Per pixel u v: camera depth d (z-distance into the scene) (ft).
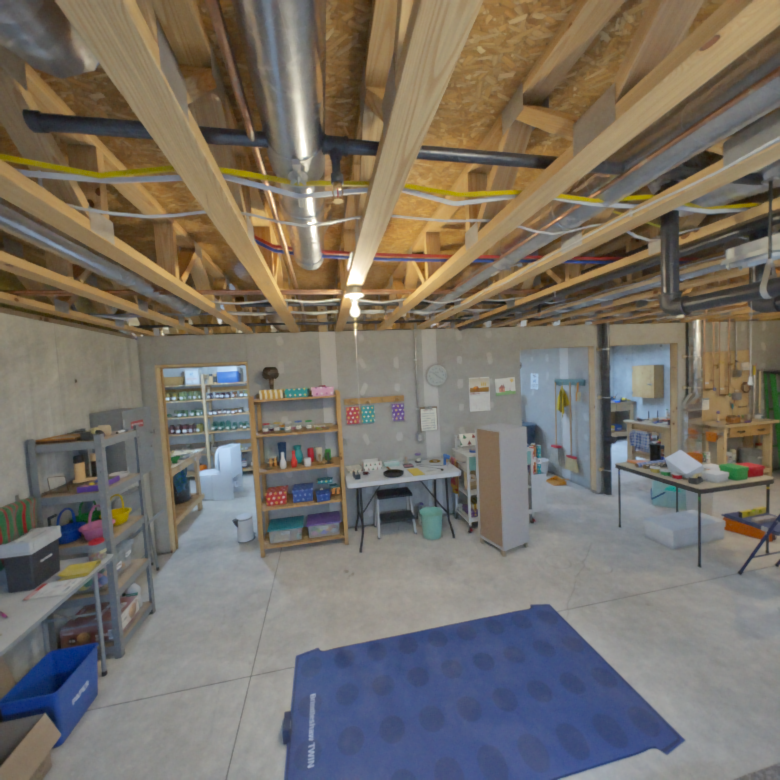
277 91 2.068
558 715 5.593
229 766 5.161
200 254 6.943
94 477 7.926
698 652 6.724
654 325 15.305
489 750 5.139
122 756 5.362
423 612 8.232
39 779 5.039
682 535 10.468
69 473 7.971
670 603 8.113
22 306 6.592
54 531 6.387
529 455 12.356
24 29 1.779
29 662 6.650
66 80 3.078
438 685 6.211
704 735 5.242
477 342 13.657
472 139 4.143
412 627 7.765
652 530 11.011
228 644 7.538
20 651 6.476
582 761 4.962
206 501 16.698
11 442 6.553
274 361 12.155
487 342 13.742
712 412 16.100
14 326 6.769
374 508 13.116
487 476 10.914
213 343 11.733
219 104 3.077
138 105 2.012
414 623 7.886
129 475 8.334
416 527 12.758
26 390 6.953
